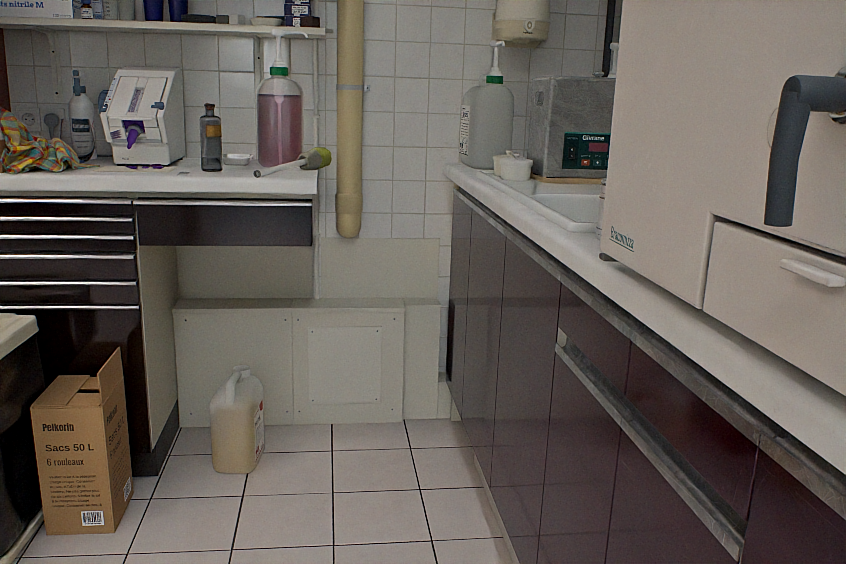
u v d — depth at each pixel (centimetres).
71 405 170.7
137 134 189.8
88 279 184.5
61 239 181.7
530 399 143.0
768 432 67.7
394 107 231.0
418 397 247.8
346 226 230.0
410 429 242.3
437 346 243.9
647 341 90.3
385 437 236.0
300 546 178.2
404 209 239.9
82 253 181.7
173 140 204.4
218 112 224.3
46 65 214.3
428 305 239.7
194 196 185.3
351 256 241.0
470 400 203.3
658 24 79.3
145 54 217.3
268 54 221.8
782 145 49.7
